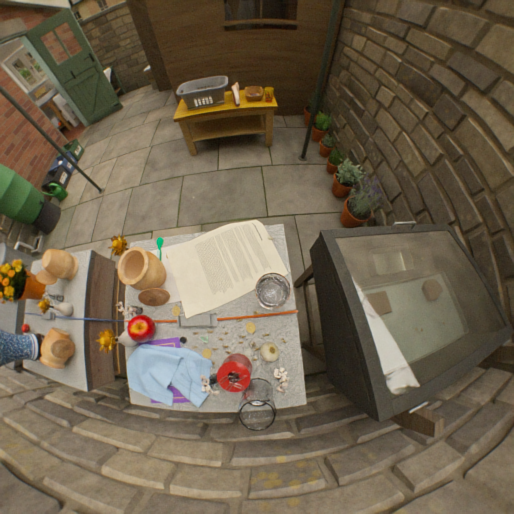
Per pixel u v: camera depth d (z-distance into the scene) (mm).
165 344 426
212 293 473
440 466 165
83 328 426
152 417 621
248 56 1261
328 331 599
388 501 147
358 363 385
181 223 1509
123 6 1052
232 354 414
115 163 1810
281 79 1544
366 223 1525
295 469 318
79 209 1601
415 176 874
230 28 1904
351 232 600
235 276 488
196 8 719
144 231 1490
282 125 1948
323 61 813
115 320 593
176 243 519
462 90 373
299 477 283
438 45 351
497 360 291
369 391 323
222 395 390
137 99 2438
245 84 1576
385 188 1186
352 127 1419
